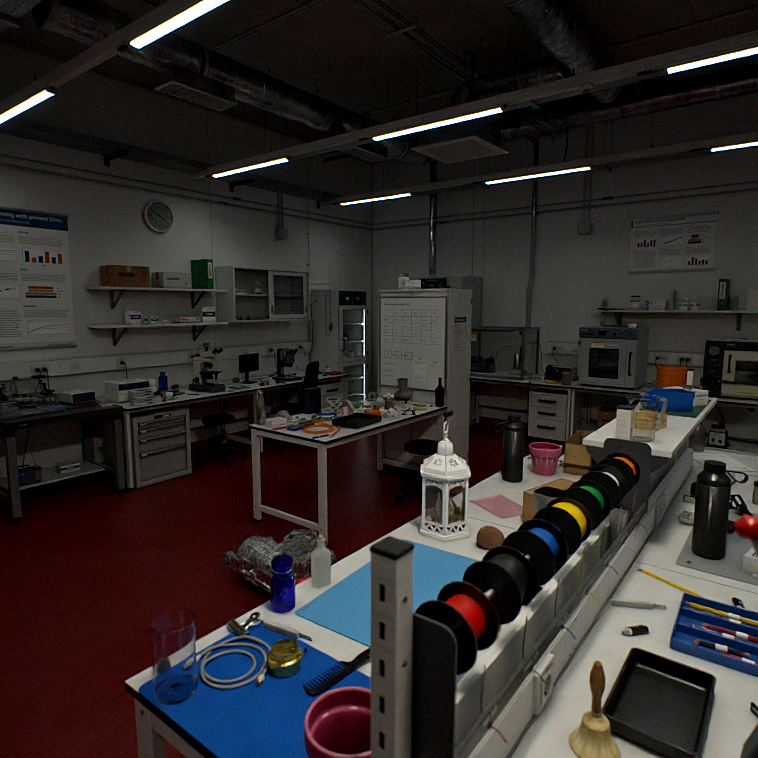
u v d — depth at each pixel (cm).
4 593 313.3
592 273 648.5
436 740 69.0
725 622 127.8
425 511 187.7
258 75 434.9
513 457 231.5
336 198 719.5
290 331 722.3
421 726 70.3
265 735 95.9
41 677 242.9
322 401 678.6
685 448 253.7
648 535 178.0
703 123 566.0
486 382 669.9
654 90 497.3
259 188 656.1
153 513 433.1
